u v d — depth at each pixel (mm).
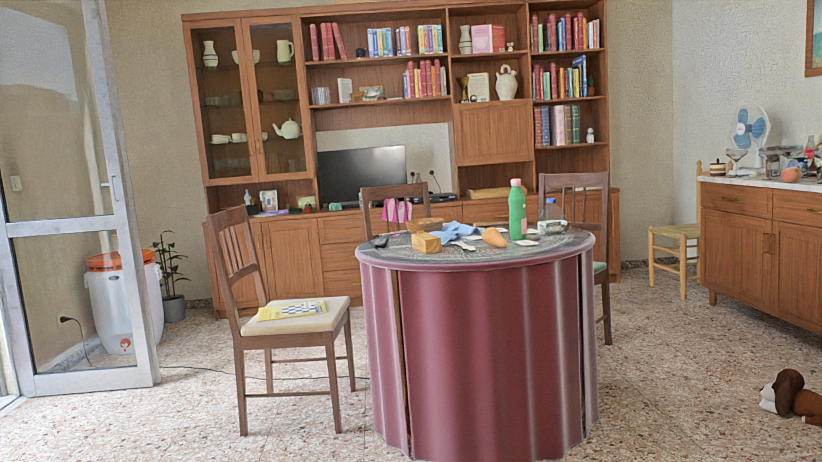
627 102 4543
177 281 4498
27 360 2917
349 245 4098
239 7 4237
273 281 4097
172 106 4305
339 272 4122
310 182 4449
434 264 1896
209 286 4521
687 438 2100
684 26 4312
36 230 2822
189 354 3446
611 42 4466
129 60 4237
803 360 2696
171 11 4208
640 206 4674
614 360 2867
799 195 2718
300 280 4112
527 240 2161
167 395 2857
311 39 4296
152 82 4270
